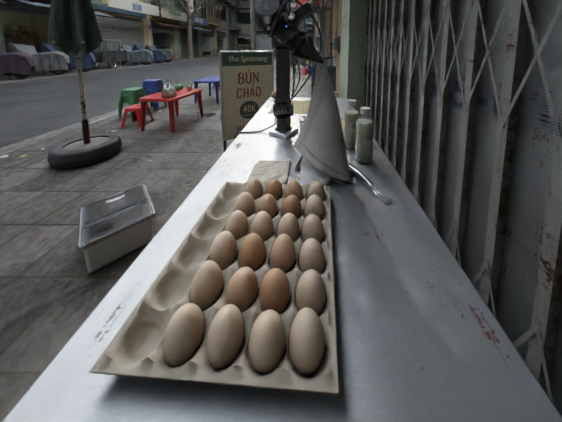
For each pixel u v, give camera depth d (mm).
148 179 1762
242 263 326
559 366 351
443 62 630
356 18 1574
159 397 220
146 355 248
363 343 262
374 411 213
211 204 454
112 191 1616
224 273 317
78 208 1444
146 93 3590
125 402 217
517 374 238
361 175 570
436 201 665
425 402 219
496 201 446
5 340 801
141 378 233
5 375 718
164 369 223
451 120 628
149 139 2507
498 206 441
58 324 847
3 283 990
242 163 658
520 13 399
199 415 210
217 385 228
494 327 278
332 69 2440
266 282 280
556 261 337
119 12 11747
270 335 230
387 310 295
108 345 240
